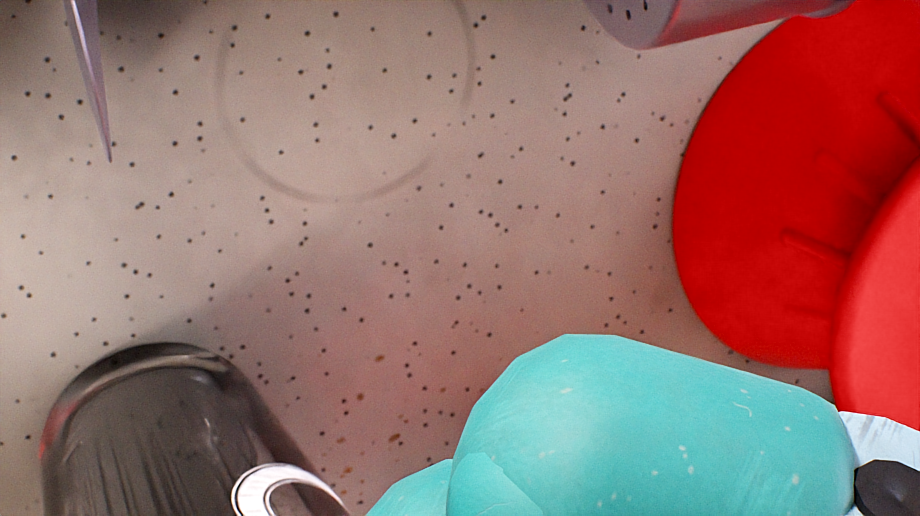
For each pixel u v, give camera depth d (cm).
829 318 41.9
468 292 43.6
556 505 9.7
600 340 10.4
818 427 10.1
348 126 40.3
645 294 45.6
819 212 41.1
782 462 9.8
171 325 41.1
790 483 9.8
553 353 10.4
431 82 40.5
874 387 38.9
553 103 41.9
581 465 9.7
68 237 39.1
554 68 41.4
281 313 42.0
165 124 38.7
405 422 44.8
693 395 10.0
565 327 45.2
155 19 37.4
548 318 44.9
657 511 9.7
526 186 42.7
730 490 9.7
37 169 38.1
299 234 41.2
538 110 41.8
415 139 41.0
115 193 39.0
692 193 43.9
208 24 37.9
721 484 9.7
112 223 39.4
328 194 40.9
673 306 46.1
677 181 44.2
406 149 41.1
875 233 37.0
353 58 39.5
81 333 40.4
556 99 41.9
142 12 37.2
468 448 10.4
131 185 39.1
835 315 38.0
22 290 39.4
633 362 10.2
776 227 42.1
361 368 43.6
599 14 36.8
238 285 41.3
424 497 11.8
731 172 42.9
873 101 41.1
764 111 42.3
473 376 44.9
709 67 42.9
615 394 9.9
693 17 33.0
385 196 41.5
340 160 40.6
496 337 44.6
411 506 11.8
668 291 45.8
